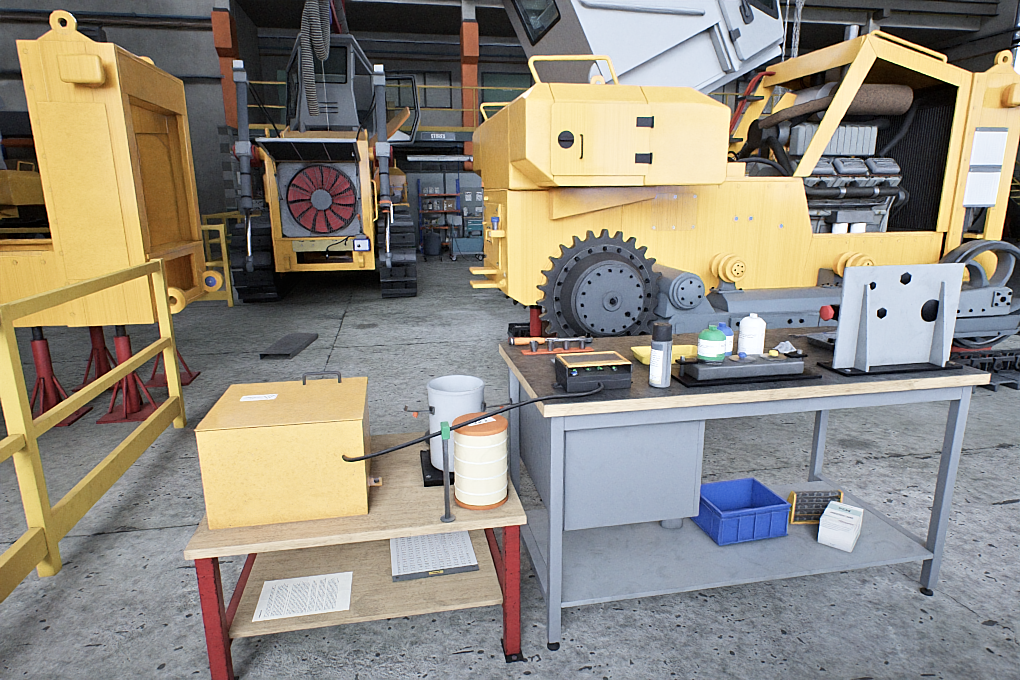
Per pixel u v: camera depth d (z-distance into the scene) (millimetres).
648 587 2095
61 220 3730
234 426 1779
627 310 4011
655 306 4250
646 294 4186
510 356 2345
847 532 2281
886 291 2079
